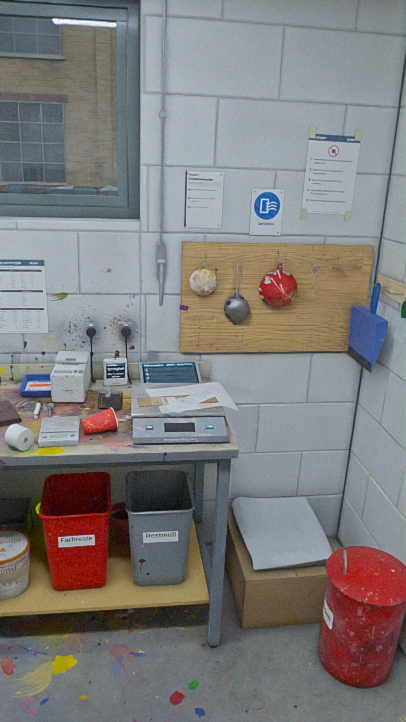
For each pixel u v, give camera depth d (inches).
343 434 101.45
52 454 67.06
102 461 68.10
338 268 89.24
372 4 77.26
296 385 96.72
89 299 86.79
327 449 102.17
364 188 86.24
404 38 79.35
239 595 88.27
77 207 86.03
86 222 82.73
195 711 73.30
